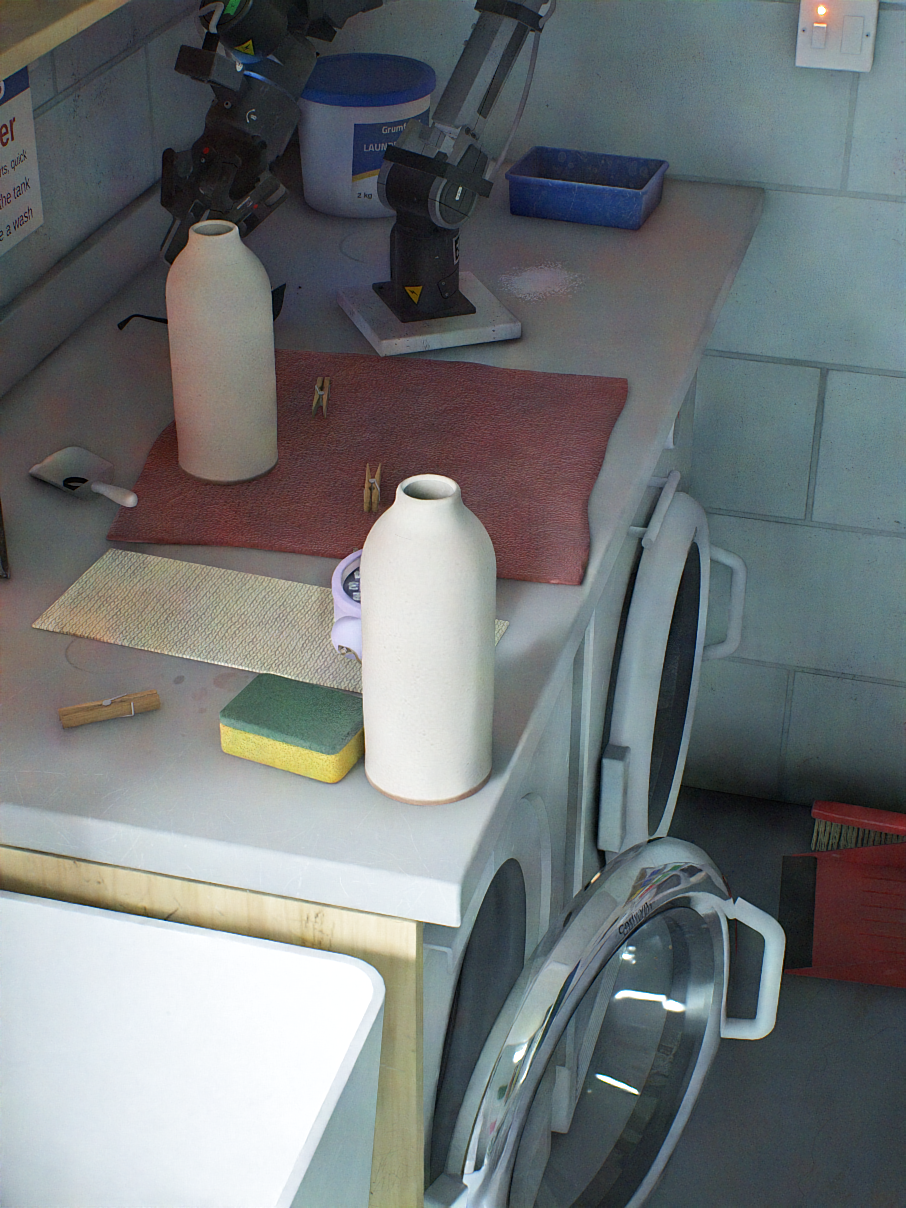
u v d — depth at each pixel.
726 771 2.914
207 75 1.729
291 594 1.627
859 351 2.552
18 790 1.402
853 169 2.442
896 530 2.659
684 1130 1.956
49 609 1.605
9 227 1.942
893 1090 2.421
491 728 1.398
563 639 1.577
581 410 1.924
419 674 1.335
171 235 1.805
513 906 1.967
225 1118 1.400
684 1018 1.934
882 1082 2.433
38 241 2.015
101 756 1.437
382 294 2.108
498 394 1.954
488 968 2.009
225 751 1.439
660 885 1.726
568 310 2.141
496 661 1.548
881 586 2.705
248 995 1.346
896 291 2.501
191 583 1.641
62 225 2.062
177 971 1.353
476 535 1.319
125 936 1.352
